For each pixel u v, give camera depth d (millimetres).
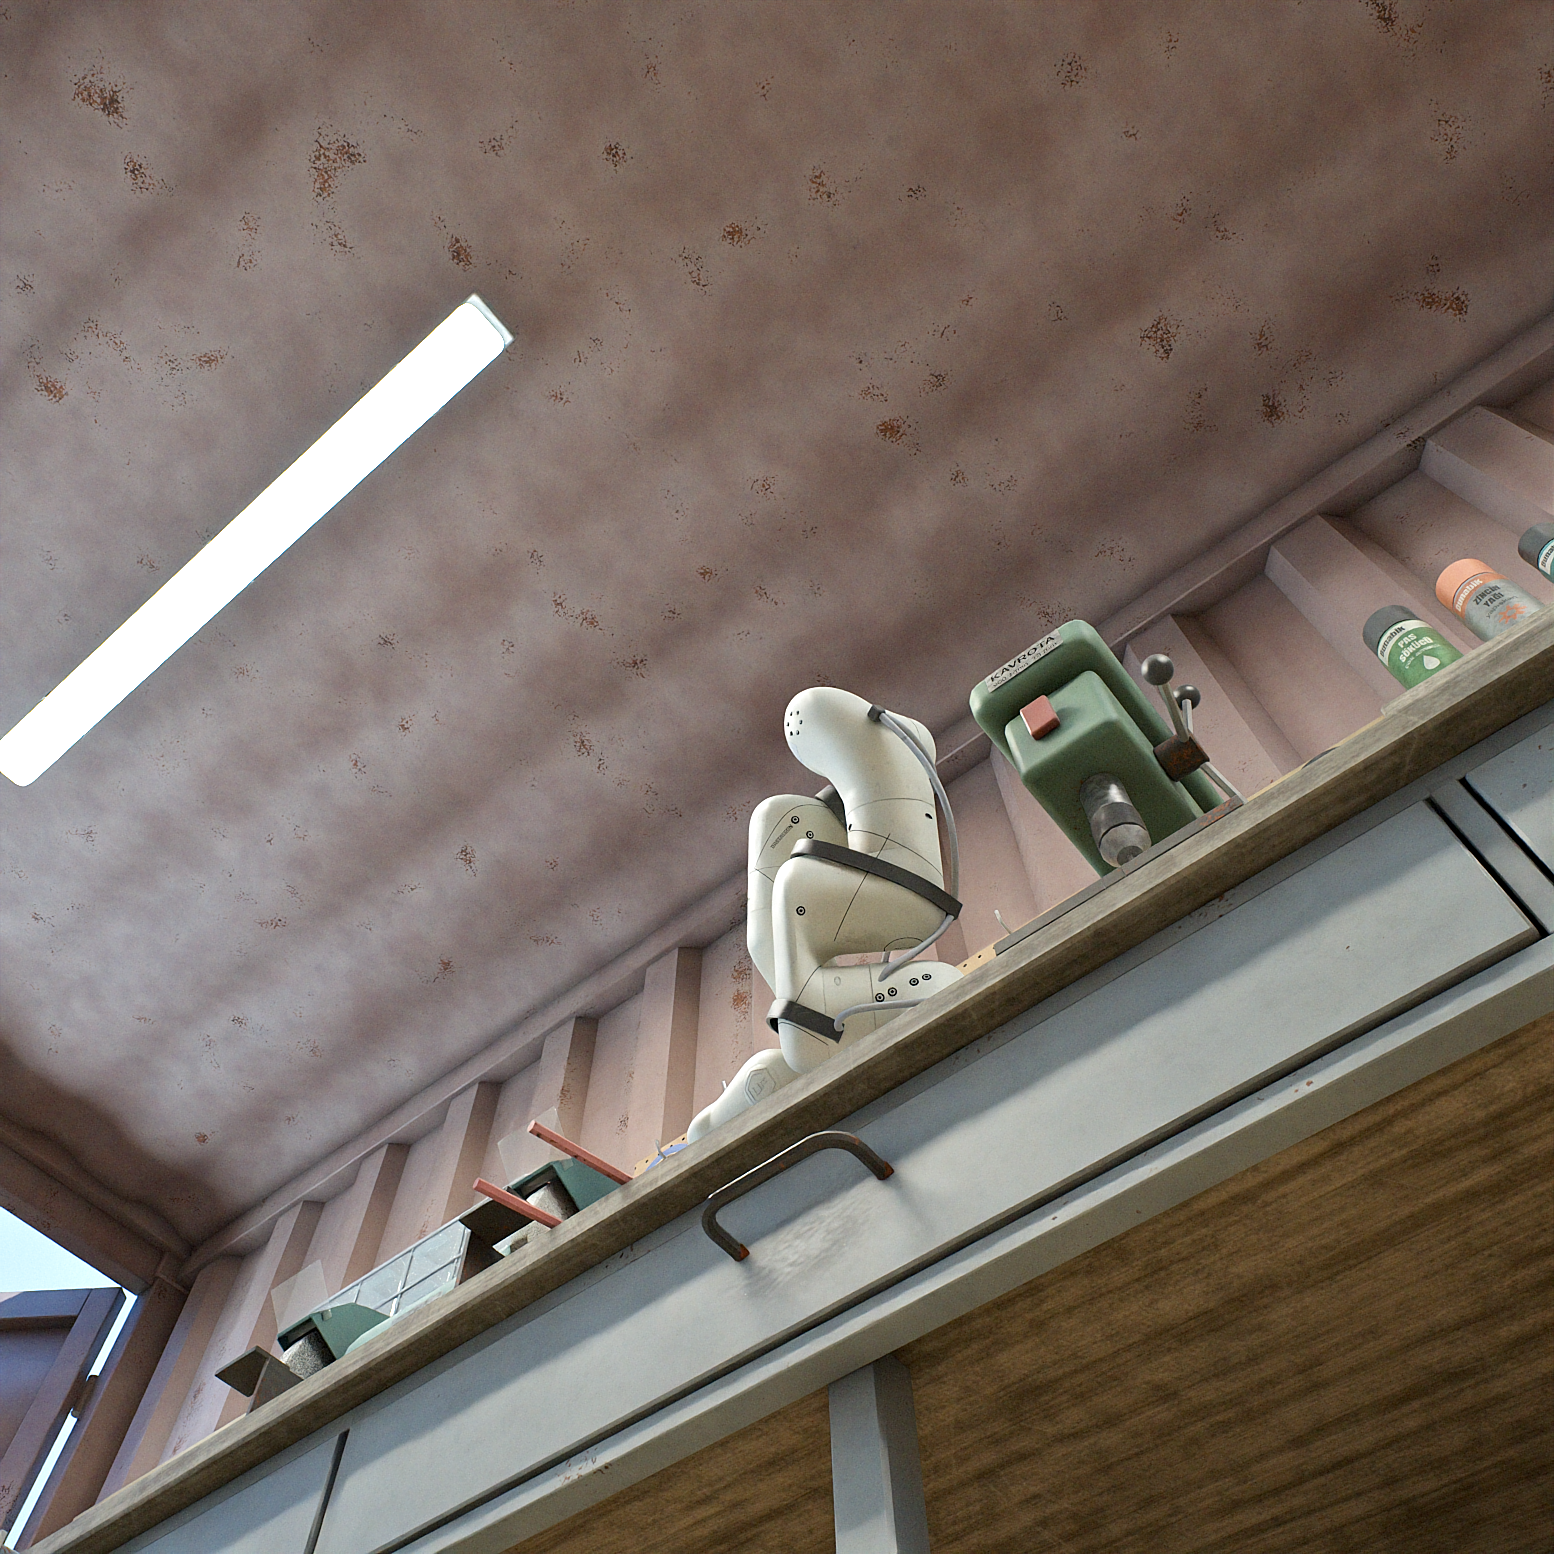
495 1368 921
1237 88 2007
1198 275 2155
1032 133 2058
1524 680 710
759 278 2147
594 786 2610
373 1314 1402
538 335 2214
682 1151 913
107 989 2870
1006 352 2199
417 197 2114
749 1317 785
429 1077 2980
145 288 2167
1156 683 1221
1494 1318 747
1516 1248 720
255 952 2823
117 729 2584
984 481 2311
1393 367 2218
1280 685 2028
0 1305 3109
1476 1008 612
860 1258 758
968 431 2283
